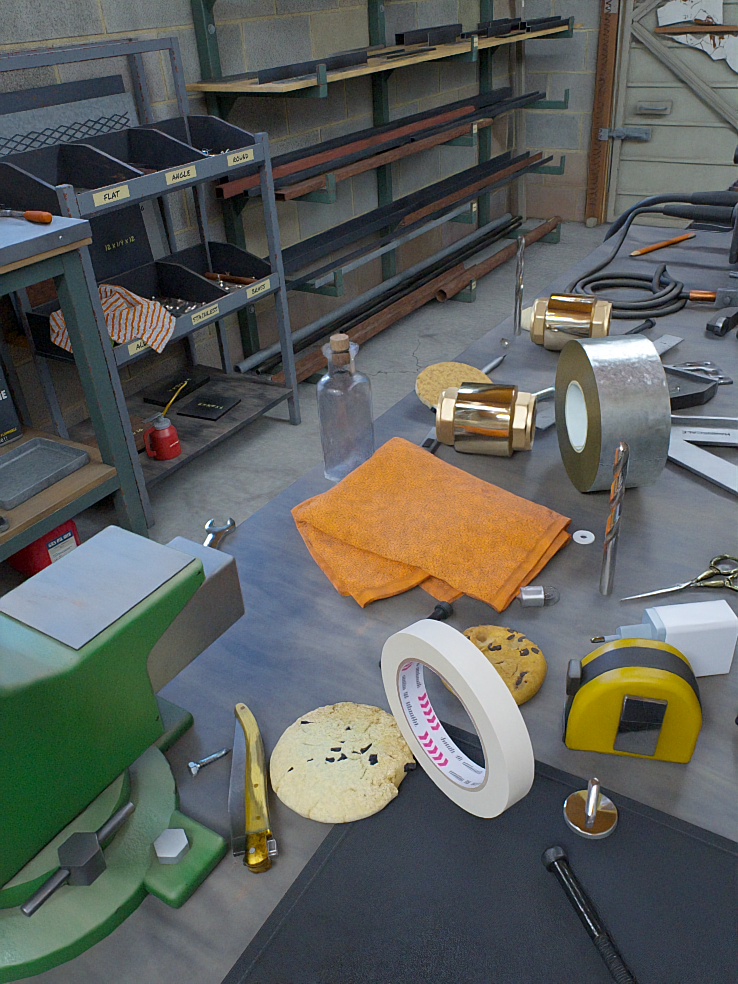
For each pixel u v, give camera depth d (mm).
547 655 582
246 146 2422
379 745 501
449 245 4318
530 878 438
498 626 611
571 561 672
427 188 3910
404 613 629
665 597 628
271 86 2432
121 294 2296
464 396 791
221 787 502
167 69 2628
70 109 2362
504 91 4335
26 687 390
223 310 2406
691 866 438
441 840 460
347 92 3435
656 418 675
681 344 1034
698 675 554
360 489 714
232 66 2858
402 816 475
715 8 4044
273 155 3146
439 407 802
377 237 3896
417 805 480
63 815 431
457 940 412
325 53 3255
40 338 2207
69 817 435
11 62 1991
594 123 4552
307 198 2760
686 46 4205
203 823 481
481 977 396
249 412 2659
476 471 801
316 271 2975
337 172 2847
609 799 471
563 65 4531
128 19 2463
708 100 4240
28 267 1730
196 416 2640
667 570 655
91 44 2353
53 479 2012
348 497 707
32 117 2270
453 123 3614
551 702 545
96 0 2359
